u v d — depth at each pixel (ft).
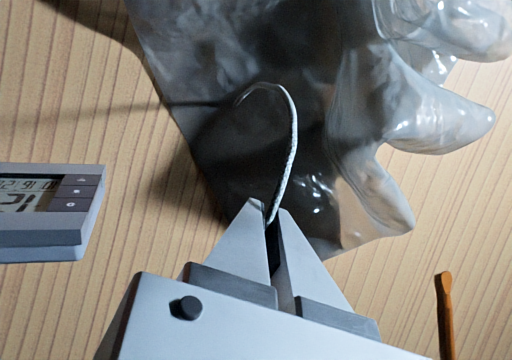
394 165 1.385
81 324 1.351
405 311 1.526
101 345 0.391
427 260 1.490
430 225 1.458
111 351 0.304
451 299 1.516
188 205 1.311
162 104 1.227
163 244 1.329
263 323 0.370
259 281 0.469
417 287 1.510
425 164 1.401
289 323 0.383
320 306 0.463
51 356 1.360
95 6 1.143
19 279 1.287
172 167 1.275
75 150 1.222
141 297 0.338
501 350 1.624
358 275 1.463
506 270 1.545
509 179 1.460
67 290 1.317
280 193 0.587
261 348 0.351
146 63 1.194
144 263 1.335
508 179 1.459
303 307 0.451
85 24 1.149
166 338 0.322
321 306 0.464
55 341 1.351
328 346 0.383
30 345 1.341
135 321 0.322
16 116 1.178
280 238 0.564
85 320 1.349
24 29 1.132
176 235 1.329
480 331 1.592
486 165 1.435
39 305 1.315
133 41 1.176
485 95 1.374
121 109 1.213
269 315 0.379
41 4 1.124
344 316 0.468
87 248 1.295
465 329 1.580
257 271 0.481
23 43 1.139
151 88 1.212
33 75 1.160
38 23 1.133
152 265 1.340
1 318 1.307
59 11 1.134
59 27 1.142
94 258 1.306
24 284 1.293
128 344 0.307
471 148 1.412
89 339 1.367
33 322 1.325
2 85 1.155
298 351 0.365
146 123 1.233
